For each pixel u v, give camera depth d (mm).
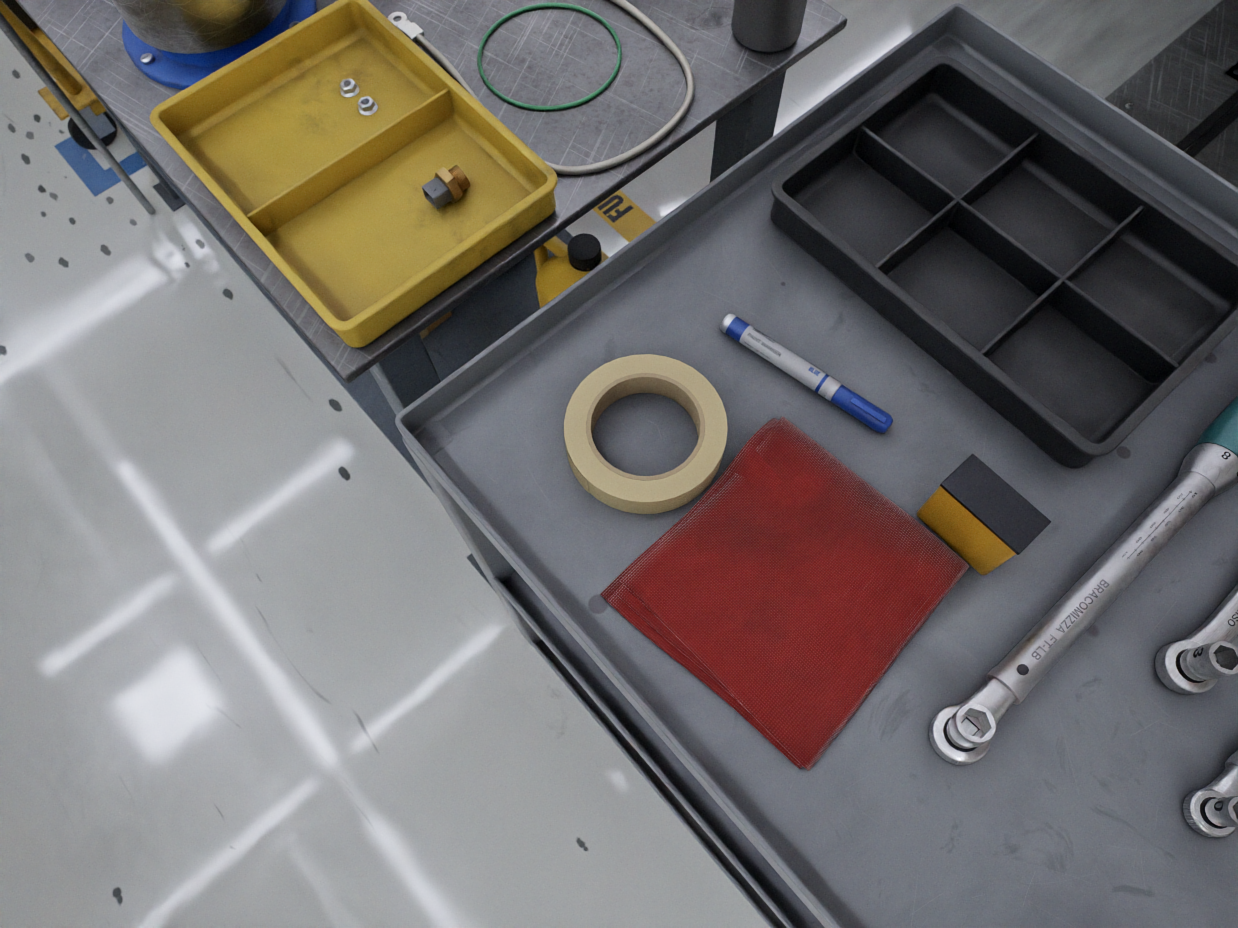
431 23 843
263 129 787
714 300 653
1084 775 517
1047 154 674
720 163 1014
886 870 499
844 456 601
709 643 544
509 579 917
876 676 537
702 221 682
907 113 714
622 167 769
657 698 539
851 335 639
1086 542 574
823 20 836
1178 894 492
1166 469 594
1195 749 522
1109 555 549
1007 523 507
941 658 546
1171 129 1797
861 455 601
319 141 780
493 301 1424
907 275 653
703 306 652
